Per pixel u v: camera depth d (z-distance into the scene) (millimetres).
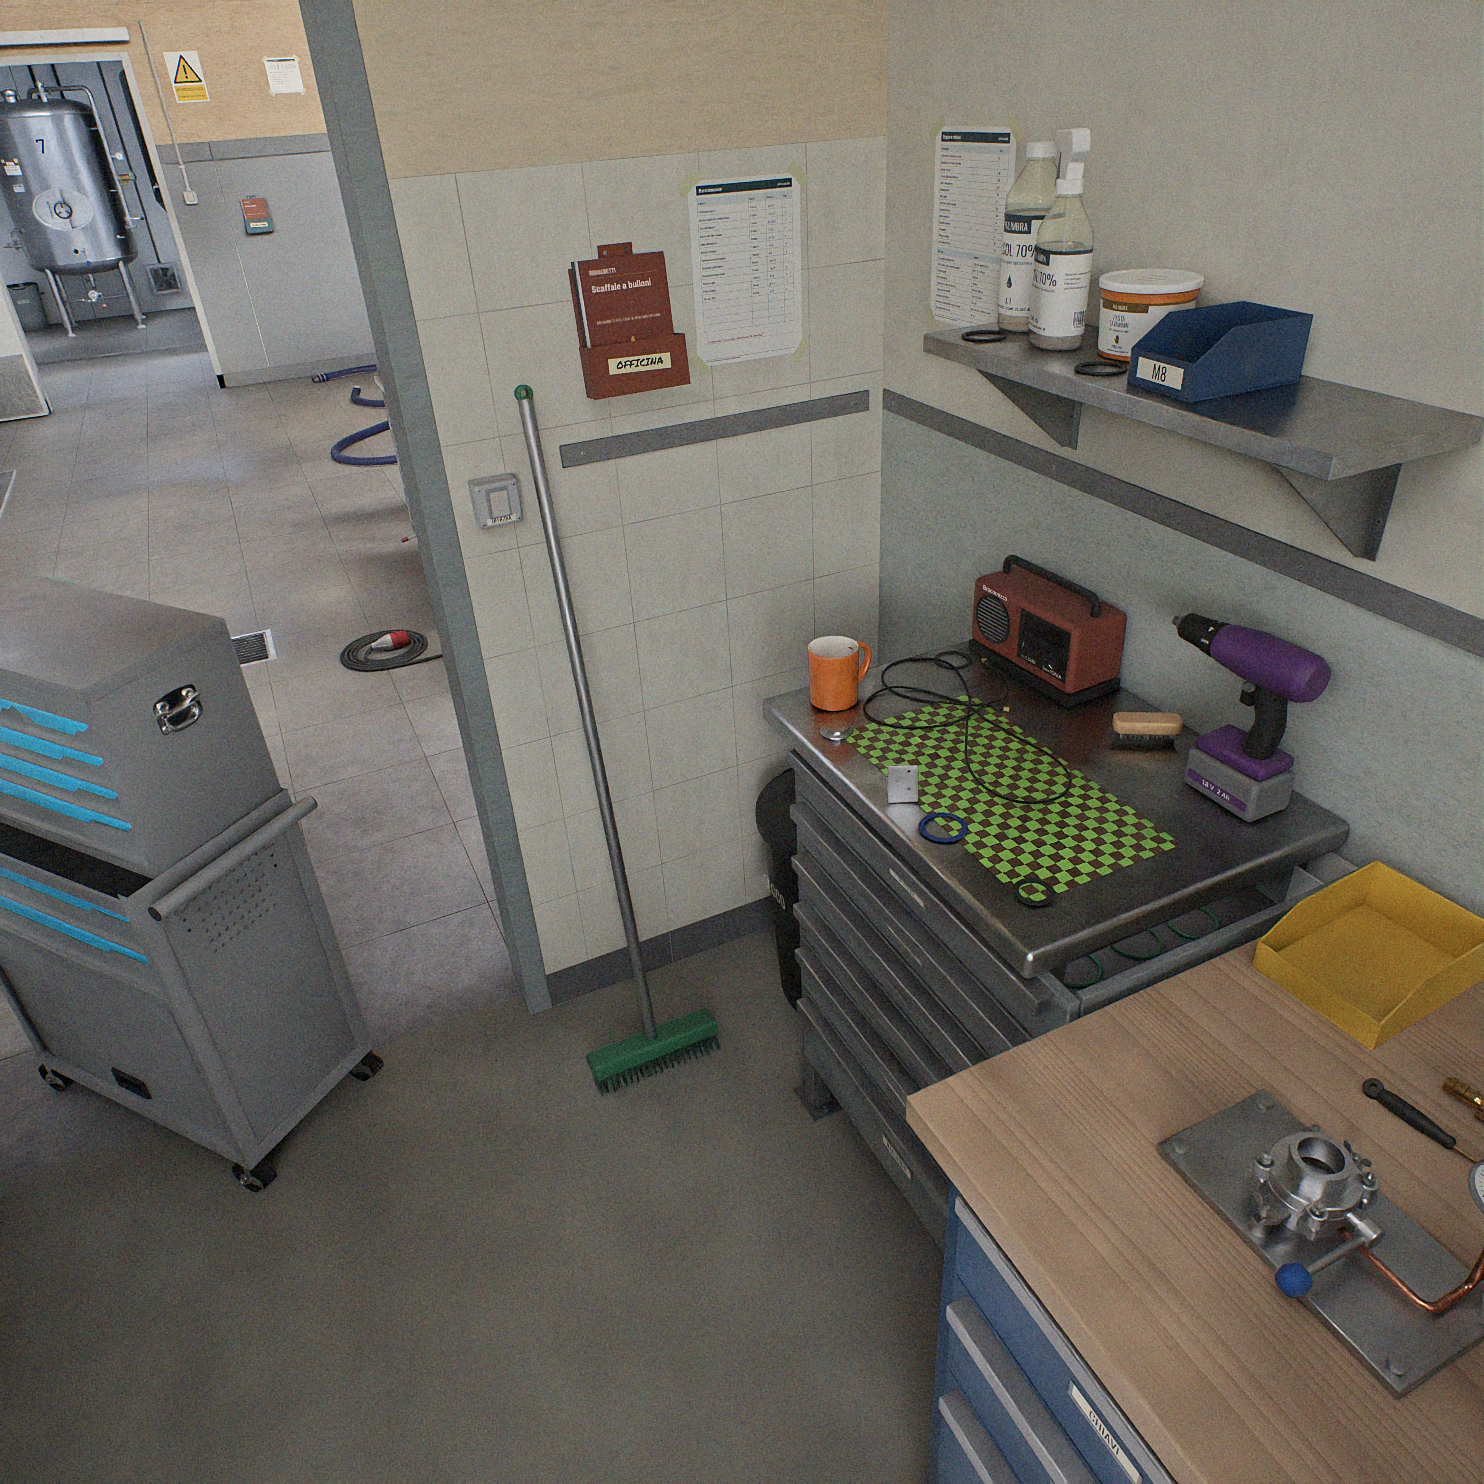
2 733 1760
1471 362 1108
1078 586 1639
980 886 1320
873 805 1477
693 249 1835
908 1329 1815
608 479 1960
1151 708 1652
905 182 1878
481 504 1833
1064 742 1584
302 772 3400
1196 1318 910
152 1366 1827
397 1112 2254
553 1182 2092
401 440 1838
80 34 6657
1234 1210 979
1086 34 1440
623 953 2507
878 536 2279
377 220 1612
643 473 1984
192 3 6894
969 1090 1122
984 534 1944
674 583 2118
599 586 2050
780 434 2069
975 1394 1235
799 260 1925
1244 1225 967
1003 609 1726
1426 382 1155
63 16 6660
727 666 2263
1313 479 1168
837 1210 2010
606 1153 2142
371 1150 2176
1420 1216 978
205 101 7148
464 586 1931
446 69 1565
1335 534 1230
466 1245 1988
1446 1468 806
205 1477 1676
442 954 2656
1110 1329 906
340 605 4488
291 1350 1838
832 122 1841
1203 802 1442
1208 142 1317
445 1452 1689
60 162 9333
